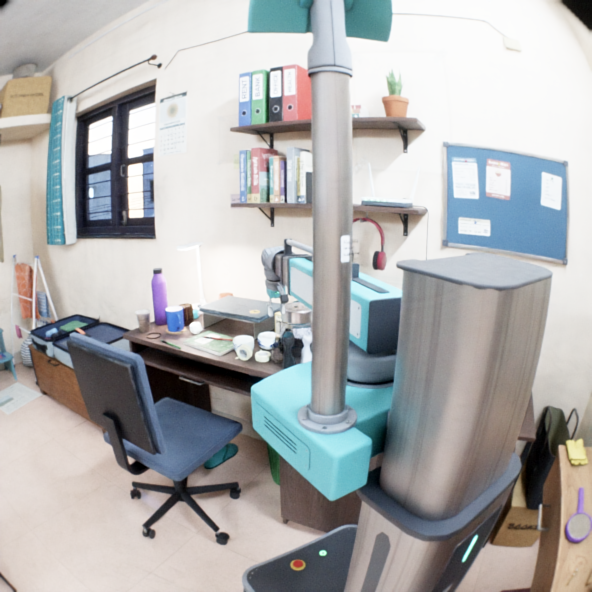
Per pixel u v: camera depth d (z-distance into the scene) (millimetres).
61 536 1333
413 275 475
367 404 634
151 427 1188
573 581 327
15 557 1068
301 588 987
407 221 1555
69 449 2015
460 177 1384
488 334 410
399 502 548
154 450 1207
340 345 540
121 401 1182
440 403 463
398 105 1298
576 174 1120
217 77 1782
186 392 2156
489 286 395
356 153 1580
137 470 1359
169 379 2023
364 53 1412
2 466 1699
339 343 538
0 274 2845
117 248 2461
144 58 1971
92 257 2633
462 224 1434
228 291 2093
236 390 1491
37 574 1031
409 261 514
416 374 494
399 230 1586
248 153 1637
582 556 384
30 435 2075
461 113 1309
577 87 954
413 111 1405
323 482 541
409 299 488
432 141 1408
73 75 2351
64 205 2467
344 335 539
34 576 1009
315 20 414
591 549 385
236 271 2035
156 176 2141
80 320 2784
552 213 1222
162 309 1827
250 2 421
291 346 1385
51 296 3118
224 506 1711
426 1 1169
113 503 1642
